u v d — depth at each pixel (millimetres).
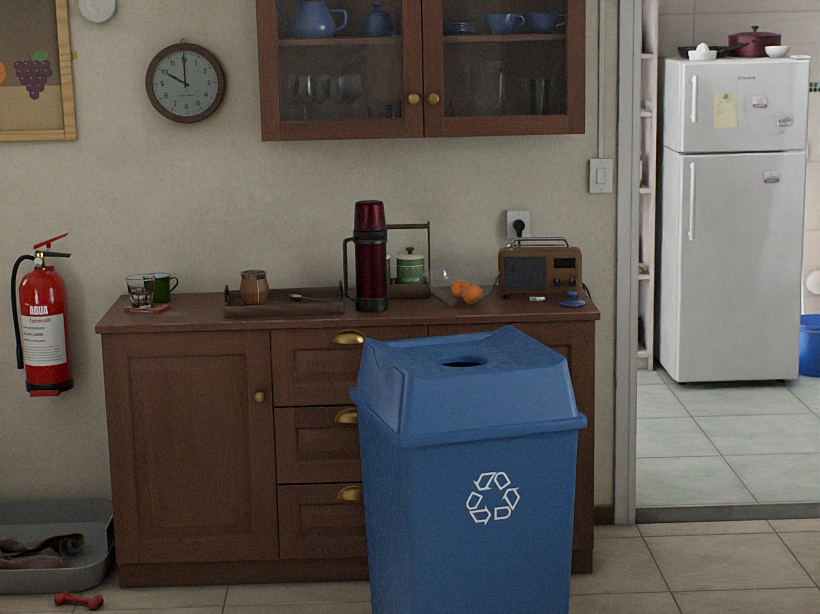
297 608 4231
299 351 4235
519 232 4564
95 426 4719
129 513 4318
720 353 6423
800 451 5573
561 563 3761
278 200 4578
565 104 4265
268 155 4546
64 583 4357
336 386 4254
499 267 4396
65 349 4528
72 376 4591
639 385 6561
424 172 4573
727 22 6763
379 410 3727
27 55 4447
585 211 4616
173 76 4456
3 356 4659
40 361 4491
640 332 6988
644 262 6836
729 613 4134
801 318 6799
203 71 4458
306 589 4366
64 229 4577
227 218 4585
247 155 4544
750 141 6223
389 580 3855
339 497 4326
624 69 4511
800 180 6266
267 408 4262
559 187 4597
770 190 6272
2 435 4716
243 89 4499
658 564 4500
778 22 6771
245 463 4303
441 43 4215
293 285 4638
